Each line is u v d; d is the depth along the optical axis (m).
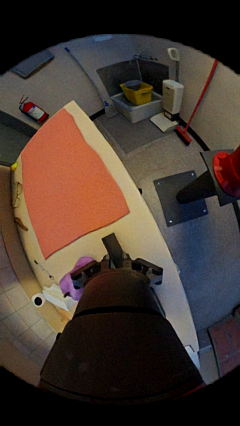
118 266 0.197
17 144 0.615
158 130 0.998
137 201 0.244
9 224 0.368
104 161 0.258
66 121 0.285
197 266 0.994
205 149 0.839
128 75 0.494
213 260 0.932
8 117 0.327
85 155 0.267
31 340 0.139
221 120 0.351
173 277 0.231
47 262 0.344
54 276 0.341
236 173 0.195
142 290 0.071
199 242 0.983
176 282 0.229
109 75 0.460
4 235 0.321
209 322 0.884
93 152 0.259
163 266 0.237
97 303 0.053
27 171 0.355
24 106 0.353
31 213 0.346
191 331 0.210
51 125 0.311
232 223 0.841
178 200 0.988
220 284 0.887
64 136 0.288
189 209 0.987
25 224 0.374
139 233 0.248
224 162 0.238
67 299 0.264
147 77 0.482
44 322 0.271
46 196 0.316
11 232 0.367
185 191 0.733
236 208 0.778
